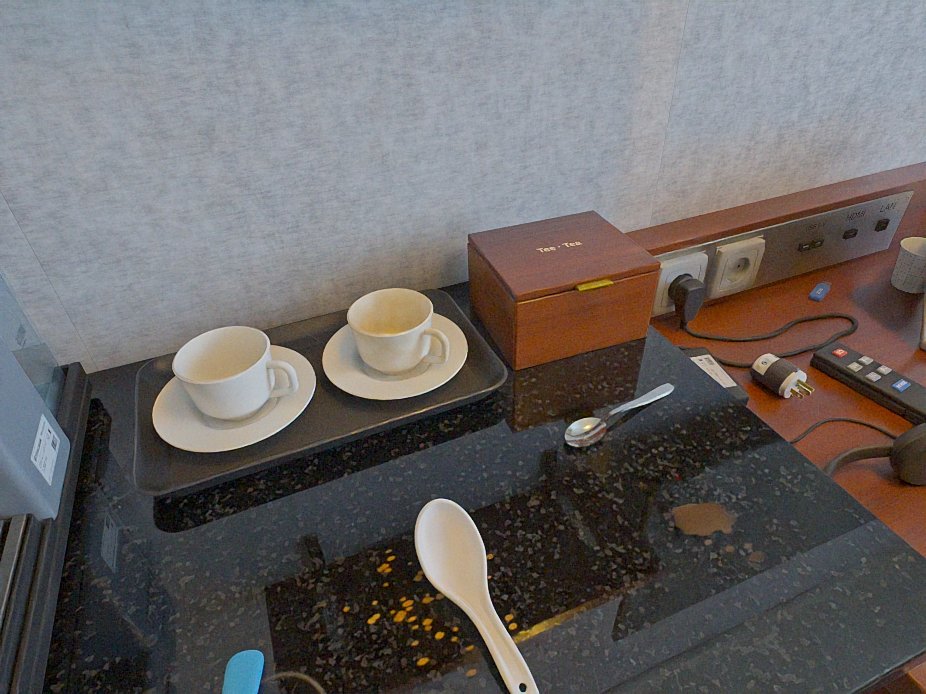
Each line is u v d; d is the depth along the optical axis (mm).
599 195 736
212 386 475
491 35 575
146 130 507
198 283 601
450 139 618
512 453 496
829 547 415
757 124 771
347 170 595
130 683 358
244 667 356
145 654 371
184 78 496
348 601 395
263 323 655
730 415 523
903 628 368
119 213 535
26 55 448
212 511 459
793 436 646
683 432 508
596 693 344
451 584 393
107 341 598
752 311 841
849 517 434
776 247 837
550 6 581
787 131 799
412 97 579
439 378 541
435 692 347
